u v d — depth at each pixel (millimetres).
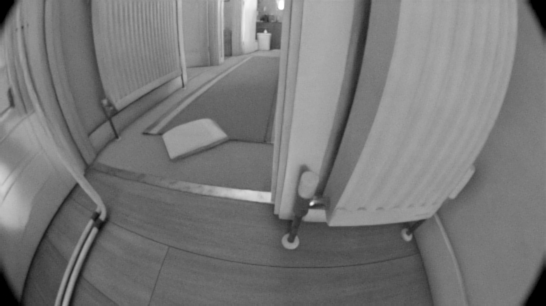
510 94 89
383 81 125
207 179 492
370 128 150
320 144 263
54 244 181
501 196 111
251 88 1177
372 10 123
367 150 166
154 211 380
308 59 190
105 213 315
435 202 219
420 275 245
